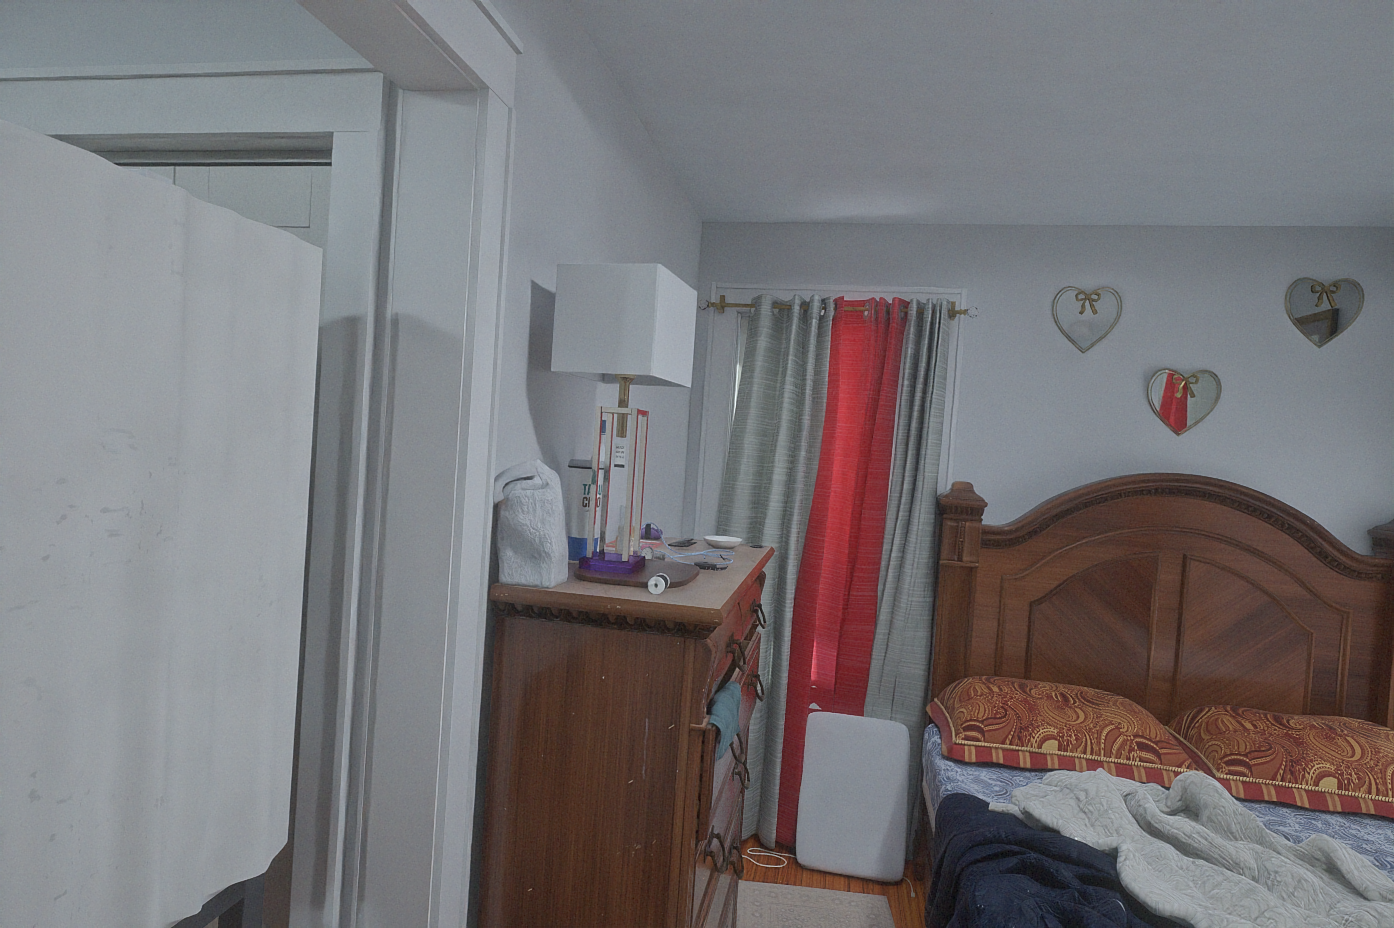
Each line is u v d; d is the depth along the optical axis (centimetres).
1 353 74.5
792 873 283.4
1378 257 267.9
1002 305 292.0
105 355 84.6
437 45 115.2
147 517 90.5
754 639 209.8
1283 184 235.9
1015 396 291.5
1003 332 292.1
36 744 80.0
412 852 131.9
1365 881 172.3
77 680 83.2
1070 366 287.6
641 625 136.1
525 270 151.2
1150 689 272.5
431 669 130.8
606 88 189.8
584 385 189.3
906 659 293.6
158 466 90.8
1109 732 237.1
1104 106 193.2
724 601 139.4
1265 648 265.1
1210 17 153.6
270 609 110.0
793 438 302.8
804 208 288.3
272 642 110.7
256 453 106.7
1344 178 228.5
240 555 105.9
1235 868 171.4
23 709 78.7
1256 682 265.8
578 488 170.3
